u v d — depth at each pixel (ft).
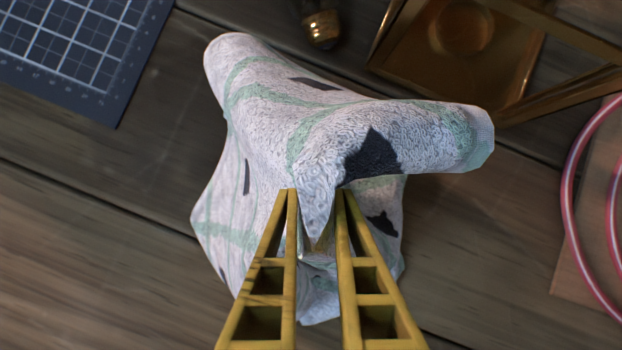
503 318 1.011
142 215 0.983
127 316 0.958
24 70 0.974
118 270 0.964
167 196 0.983
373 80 1.032
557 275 1.013
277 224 0.291
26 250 0.954
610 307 0.989
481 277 1.015
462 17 0.996
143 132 0.989
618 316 0.989
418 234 1.013
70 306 0.952
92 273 0.960
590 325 1.023
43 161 0.971
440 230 1.017
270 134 0.373
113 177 0.978
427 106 0.351
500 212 1.029
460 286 1.010
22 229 0.957
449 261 1.013
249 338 0.249
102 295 0.958
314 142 0.308
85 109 0.977
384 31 0.782
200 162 0.993
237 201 0.677
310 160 0.294
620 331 1.027
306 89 0.476
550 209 1.037
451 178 1.027
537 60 1.063
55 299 0.951
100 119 0.977
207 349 0.964
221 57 0.595
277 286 0.267
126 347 0.953
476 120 0.359
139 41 0.996
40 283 0.951
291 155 0.331
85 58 0.985
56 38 0.984
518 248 1.025
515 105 0.898
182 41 1.010
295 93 0.453
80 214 0.967
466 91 0.989
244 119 0.431
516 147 1.048
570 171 1.021
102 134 0.983
